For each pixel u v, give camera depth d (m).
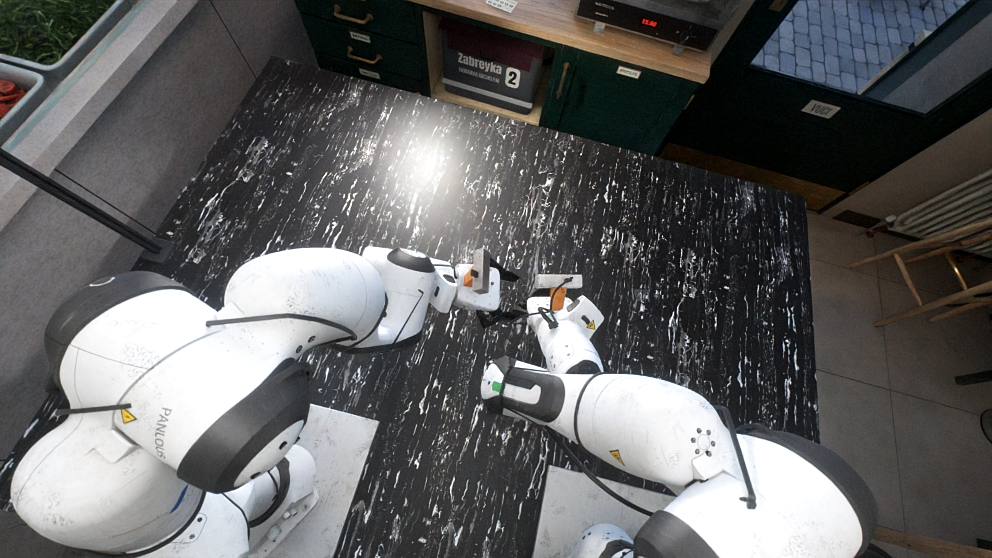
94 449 0.313
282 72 1.246
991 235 1.744
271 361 0.350
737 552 0.293
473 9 1.181
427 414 0.931
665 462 0.364
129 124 1.114
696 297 1.113
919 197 1.935
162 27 1.080
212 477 0.303
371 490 0.864
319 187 1.115
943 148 1.678
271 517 0.739
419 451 0.901
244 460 0.309
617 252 1.139
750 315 1.110
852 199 2.052
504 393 0.619
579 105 1.412
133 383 0.299
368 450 0.879
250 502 0.595
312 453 0.866
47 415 0.851
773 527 0.301
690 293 1.116
